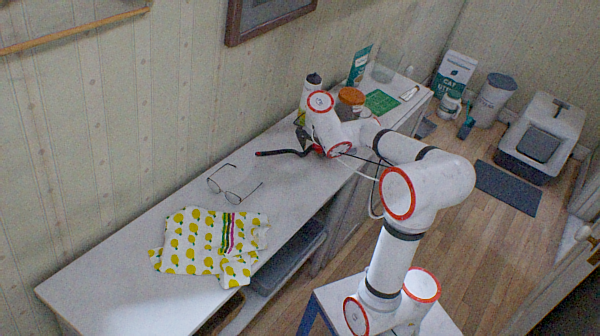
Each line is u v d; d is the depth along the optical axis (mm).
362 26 2003
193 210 1333
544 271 2586
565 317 1923
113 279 1153
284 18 1386
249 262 1255
